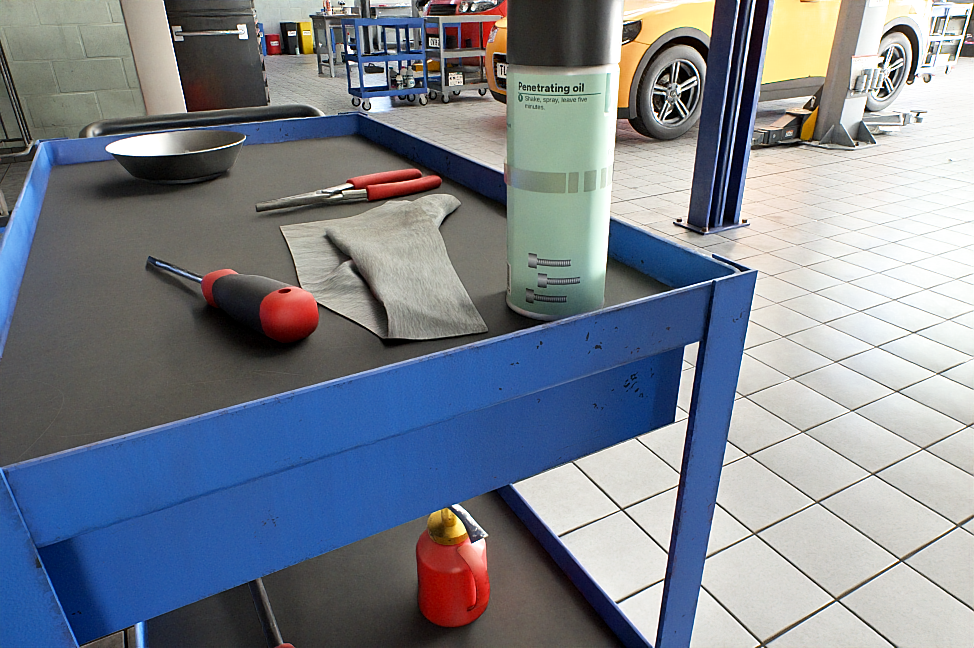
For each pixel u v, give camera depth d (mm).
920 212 3389
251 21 3579
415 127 5867
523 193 388
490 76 5688
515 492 792
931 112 6175
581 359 364
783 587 1263
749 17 2769
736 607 1223
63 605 317
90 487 260
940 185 3854
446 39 8614
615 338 371
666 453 1637
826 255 2858
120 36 4801
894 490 1503
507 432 415
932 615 1201
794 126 4922
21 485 248
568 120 360
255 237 572
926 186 3839
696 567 509
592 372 374
